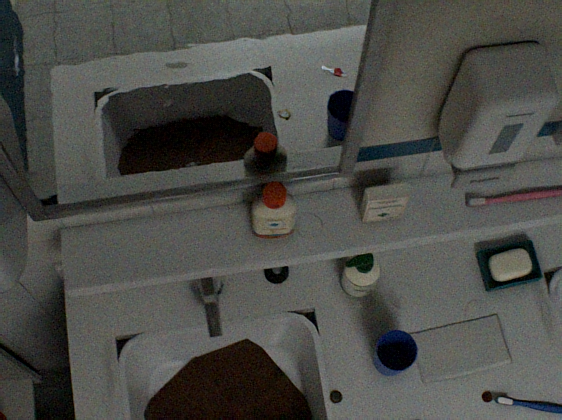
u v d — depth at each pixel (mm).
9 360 2054
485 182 1210
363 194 1408
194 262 1361
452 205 1401
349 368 1544
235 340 1628
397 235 1380
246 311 1585
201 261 1361
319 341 1563
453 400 1521
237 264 1360
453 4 943
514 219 1392
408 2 926
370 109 1161
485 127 1043
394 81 1095
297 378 1656
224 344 1635
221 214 1393
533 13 985
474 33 1010
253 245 1372
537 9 977
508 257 1597
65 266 1356
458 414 1511
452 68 1085
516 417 1508
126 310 1584
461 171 1179
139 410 1562
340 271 1616
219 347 1643
